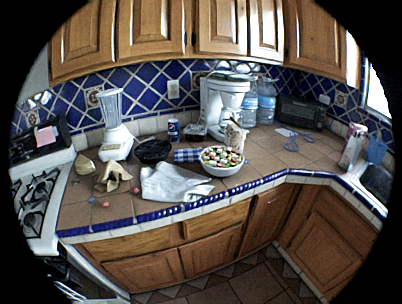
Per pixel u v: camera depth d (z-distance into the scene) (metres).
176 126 0.905
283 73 1.234
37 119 0.660
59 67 0.413
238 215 0.767
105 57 0.491
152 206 0.558
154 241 0.627
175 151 0.870
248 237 0.952
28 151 0.623
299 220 0.968
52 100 0.671
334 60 0.659
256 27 0.647
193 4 0.514
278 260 1.178
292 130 1.093
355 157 0.651
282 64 0.837
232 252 0.977
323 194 0.771
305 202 0.908
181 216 0.580
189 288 1.021
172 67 0.911
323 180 0.712
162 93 0.968
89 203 0.546
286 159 0.802
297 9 0.588
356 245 0.541
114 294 0.681
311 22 0.595
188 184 0.633
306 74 1.247
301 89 1.367
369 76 0.682
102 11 0.376
